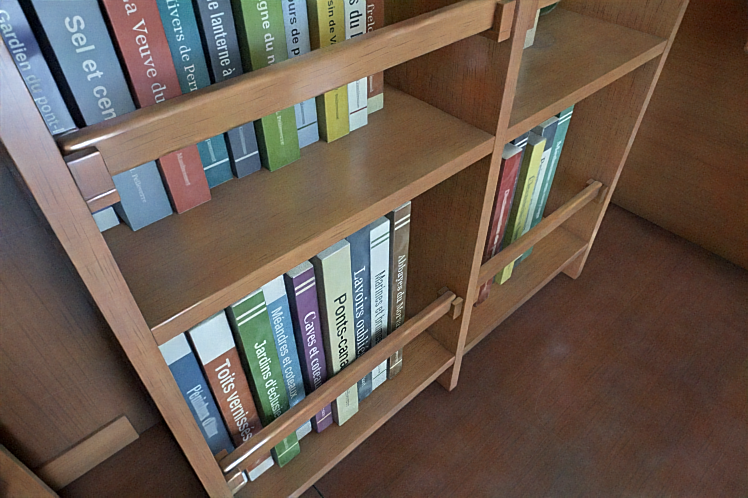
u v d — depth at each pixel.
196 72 0.360
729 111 0.885
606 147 0.793
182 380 0.430
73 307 0.564
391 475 0.700
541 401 0.782
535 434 0.743
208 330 0.414
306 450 0.626
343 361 0.565
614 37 0.661
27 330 0.541
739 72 0.847
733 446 0.729
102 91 0.315
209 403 0.471
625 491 0.683
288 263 0.370
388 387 0.690
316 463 0.614
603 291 0.948
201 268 0.353
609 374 0.817
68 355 0.592
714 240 1.009
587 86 0.563
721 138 0.914
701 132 0.935
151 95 0.333
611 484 0.690
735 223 0.964
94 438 0.680
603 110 0.769
